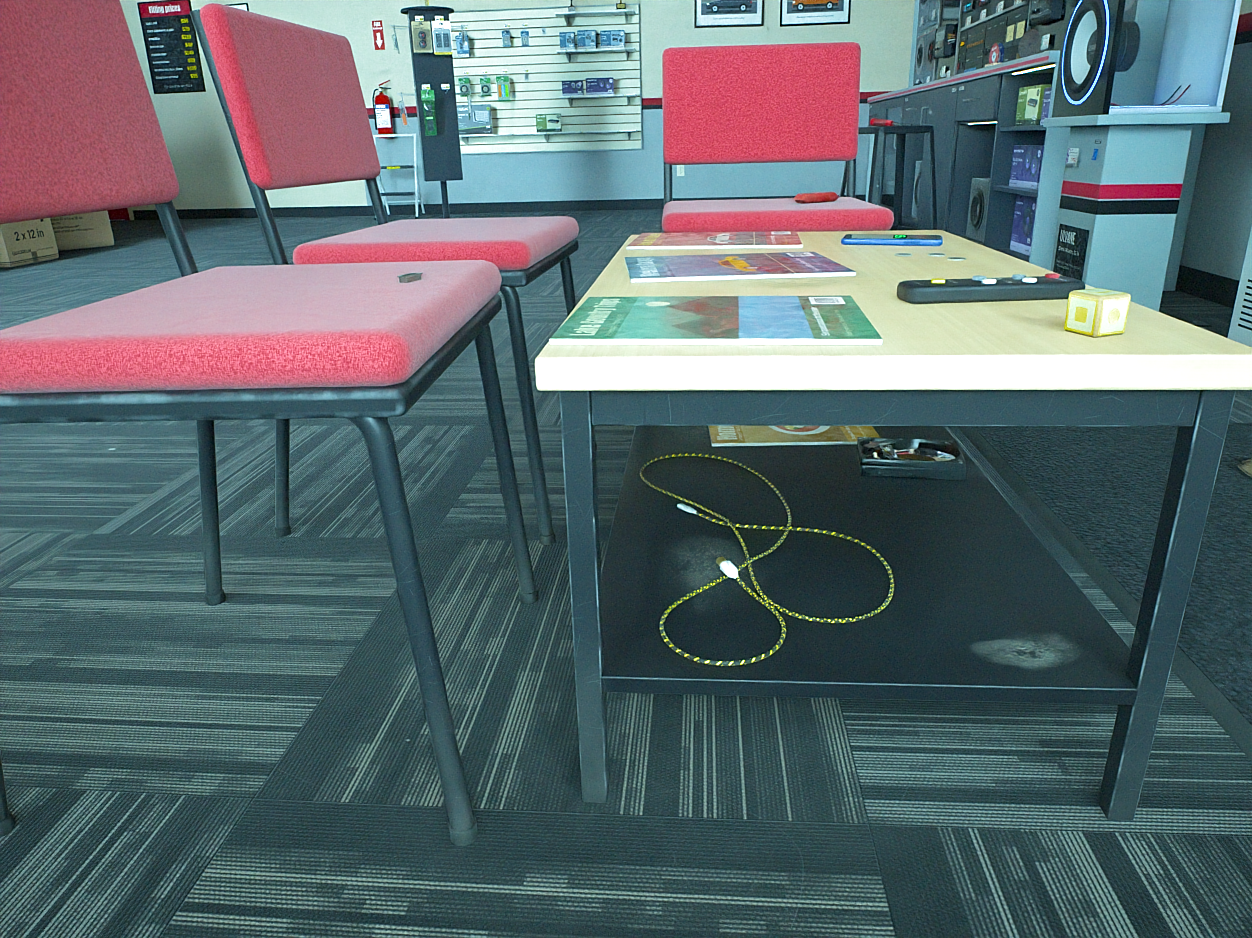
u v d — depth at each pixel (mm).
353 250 1274
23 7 799
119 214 9111
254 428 2028
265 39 1282
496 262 1253
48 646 1140
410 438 1926
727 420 695
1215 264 3193
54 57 833
